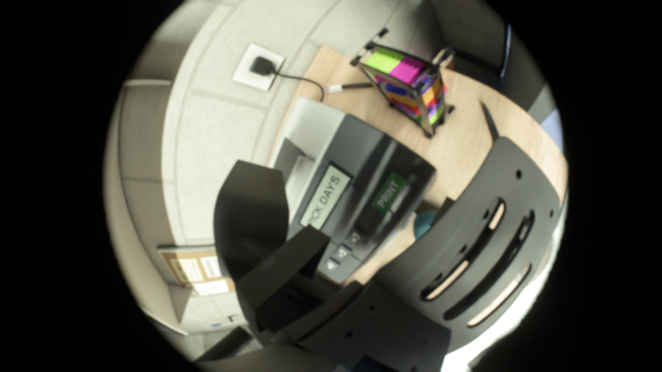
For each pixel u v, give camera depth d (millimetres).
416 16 335
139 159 97
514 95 152
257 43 182
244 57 179
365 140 123
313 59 279
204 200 276
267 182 56
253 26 148
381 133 117
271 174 64
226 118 237
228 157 284
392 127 225
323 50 266
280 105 308
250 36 162
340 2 192
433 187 182
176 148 176
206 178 261
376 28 309
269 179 59
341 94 296
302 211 158
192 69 123
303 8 170
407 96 132
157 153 138
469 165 147
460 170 156
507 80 238
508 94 226
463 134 151
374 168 124
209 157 248
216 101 202
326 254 157
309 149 149
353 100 276
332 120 132
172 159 176
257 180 54
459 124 154
